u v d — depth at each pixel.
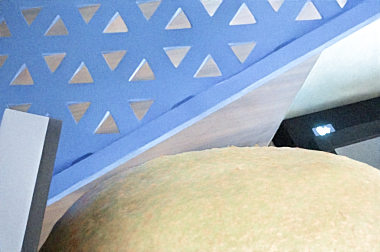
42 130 0.106
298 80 0.577
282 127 2.406
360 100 2.544
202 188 0.109
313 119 2.445
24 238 0.095
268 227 0.105
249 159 0.115
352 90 2.469
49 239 0.116
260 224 0.105
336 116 2.480
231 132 0.590
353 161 0.117
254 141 0.616
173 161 0.116
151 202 0.109
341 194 0.110
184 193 0.109
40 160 0.103
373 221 0.108
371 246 0.105
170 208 0.107
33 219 0.097
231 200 0.107
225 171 0.112
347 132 2.357
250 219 0.105
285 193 0.108
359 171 0.114
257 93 0.565
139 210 0.109
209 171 0.112
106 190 0.114
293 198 0.108
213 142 0.589
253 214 0.106
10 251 0.093
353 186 0.111
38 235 0.096
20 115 0.107
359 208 0.108
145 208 0.108
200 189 0.109
